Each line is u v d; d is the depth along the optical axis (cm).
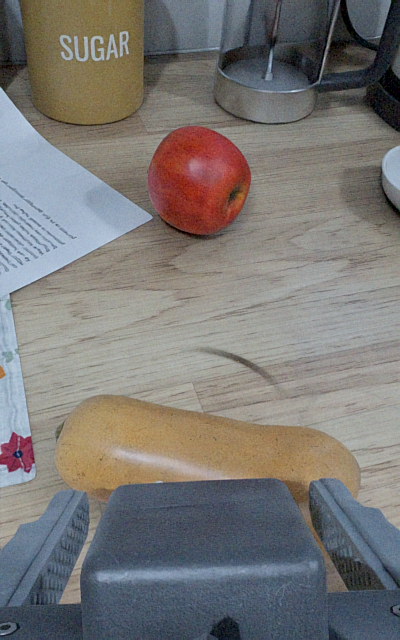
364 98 57.7
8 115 49.1
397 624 10.0
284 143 51.3
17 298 37.3
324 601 7.8
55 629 10.4
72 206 43.6
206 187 37.5
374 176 48.8
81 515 20.6
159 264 40.1
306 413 32.8
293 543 8.0
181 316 37.1
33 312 36.6
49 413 31.8
